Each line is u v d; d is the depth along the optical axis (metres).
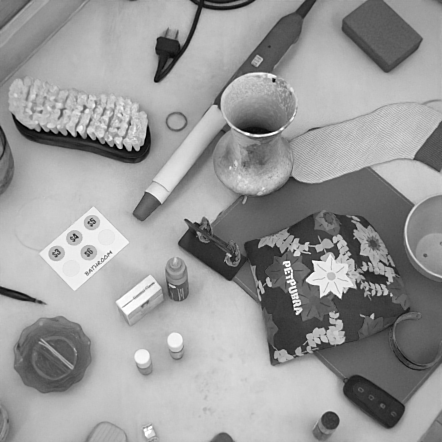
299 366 1.060
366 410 1.028
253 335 1.072
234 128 0.972
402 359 1.047
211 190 1.133
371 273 1.061
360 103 1.173
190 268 1.099
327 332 1.023
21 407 1.043
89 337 1.071
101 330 1.073
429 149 1.148
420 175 1.140
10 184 1.134
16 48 1.156
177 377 1.055
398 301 1.057
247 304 1.085
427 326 1.072
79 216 1.121
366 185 1.131
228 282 1.093
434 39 1.205
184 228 1.116
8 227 1.116
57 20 1.194
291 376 1.056
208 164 1.144
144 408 1.044
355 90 1.179
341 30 1.209
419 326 1.072
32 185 1.134
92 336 1.071
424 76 1.187
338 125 1.158
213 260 1.094
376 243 1.088
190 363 1.061
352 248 1.062
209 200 1.128
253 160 1.035
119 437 0.999
